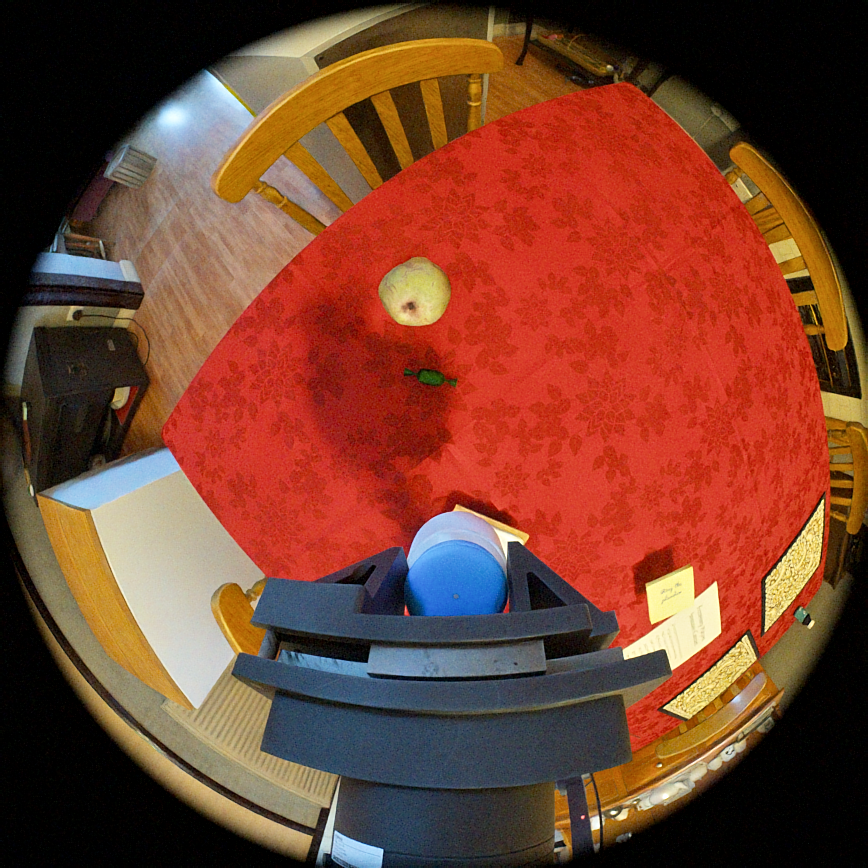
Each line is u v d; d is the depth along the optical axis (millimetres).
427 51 207
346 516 429
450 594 109
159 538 714
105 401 902
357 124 424
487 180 326
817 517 384
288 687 55
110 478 724
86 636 632
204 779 582
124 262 972
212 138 881
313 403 399
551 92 793
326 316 375
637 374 368
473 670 60
